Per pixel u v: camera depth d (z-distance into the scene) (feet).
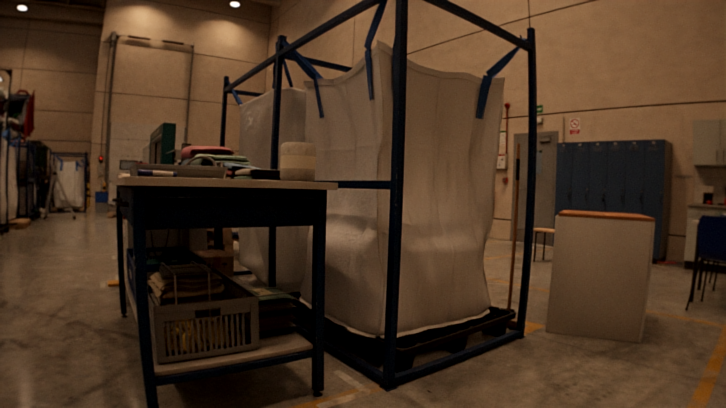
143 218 3.824
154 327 4.125
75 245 16.104
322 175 8.459
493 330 7.870
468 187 7.711
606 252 7.405
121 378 5.124
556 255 7.924
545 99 22.687
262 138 10.012
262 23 55.476
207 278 5.491
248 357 4.700
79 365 5.271
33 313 7.107
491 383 5.768
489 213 7.877
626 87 18.635
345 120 7.819
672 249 16.984
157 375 4.016
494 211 25.978
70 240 17.417
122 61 44.283
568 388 5.451
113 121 44.461
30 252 13.550
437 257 6.809
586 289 7.618
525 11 23.327
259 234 10.626
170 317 4.248
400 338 6.580
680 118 16.467
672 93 16.687
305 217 5.138
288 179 5.003
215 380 5.499
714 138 14.442
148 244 8.454
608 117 19.588
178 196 4.045
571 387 5.475
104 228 23.174
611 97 19.366
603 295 7.442
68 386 4.596
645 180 16.767
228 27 52.428
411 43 32.011
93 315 7.578
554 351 6.950
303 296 8.370
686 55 15.902
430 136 7.155
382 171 6.431
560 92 21.852
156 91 47.436
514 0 23.910
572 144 19.844
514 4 23.940
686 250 14.984
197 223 4.297
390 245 5.508
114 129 44.375
